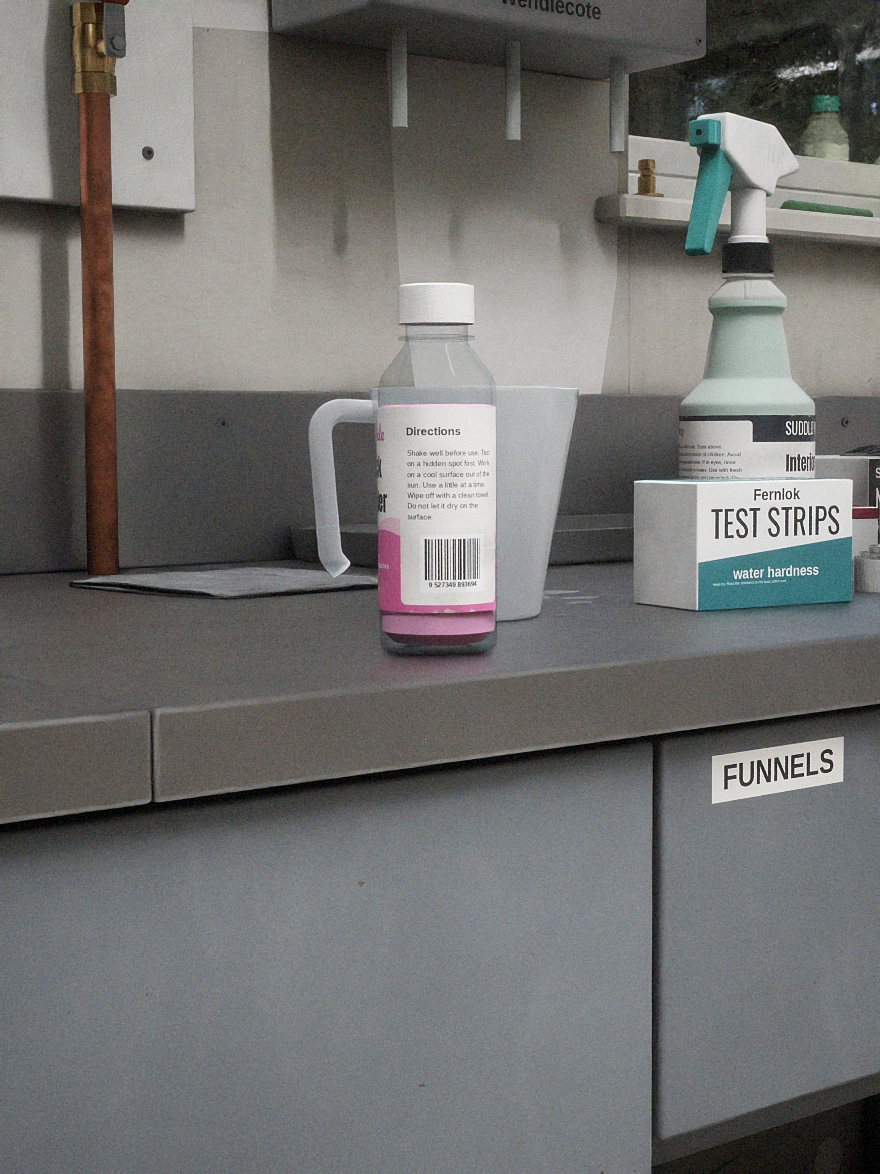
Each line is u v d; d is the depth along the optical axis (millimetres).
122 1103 710
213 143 1455
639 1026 869
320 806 756
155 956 715
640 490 1097
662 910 875
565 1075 844
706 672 868
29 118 1344
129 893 707
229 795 740
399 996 785
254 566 1430
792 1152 1920
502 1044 820
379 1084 782
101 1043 703
